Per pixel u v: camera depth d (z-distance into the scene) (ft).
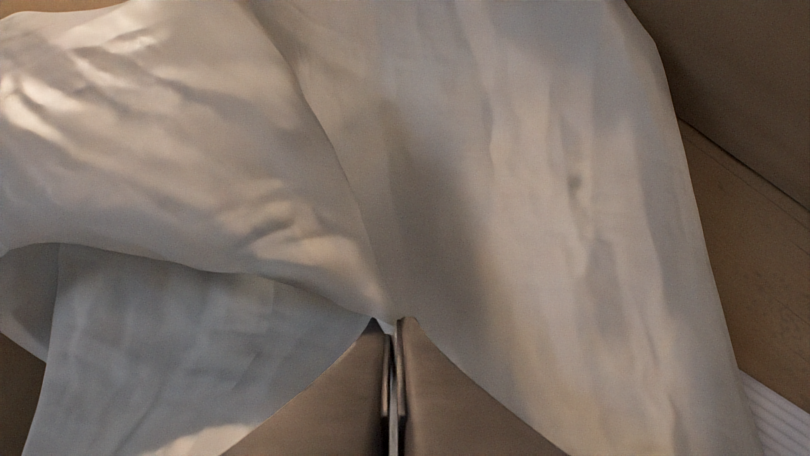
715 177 0.763
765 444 0.605
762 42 0.658
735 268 0.705
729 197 0.750
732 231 0.728
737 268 0.705
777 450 0.603
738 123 0.740
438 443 0.267
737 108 0.728
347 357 0.379
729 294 0.688
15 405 0.567
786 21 0.627
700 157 0.775
